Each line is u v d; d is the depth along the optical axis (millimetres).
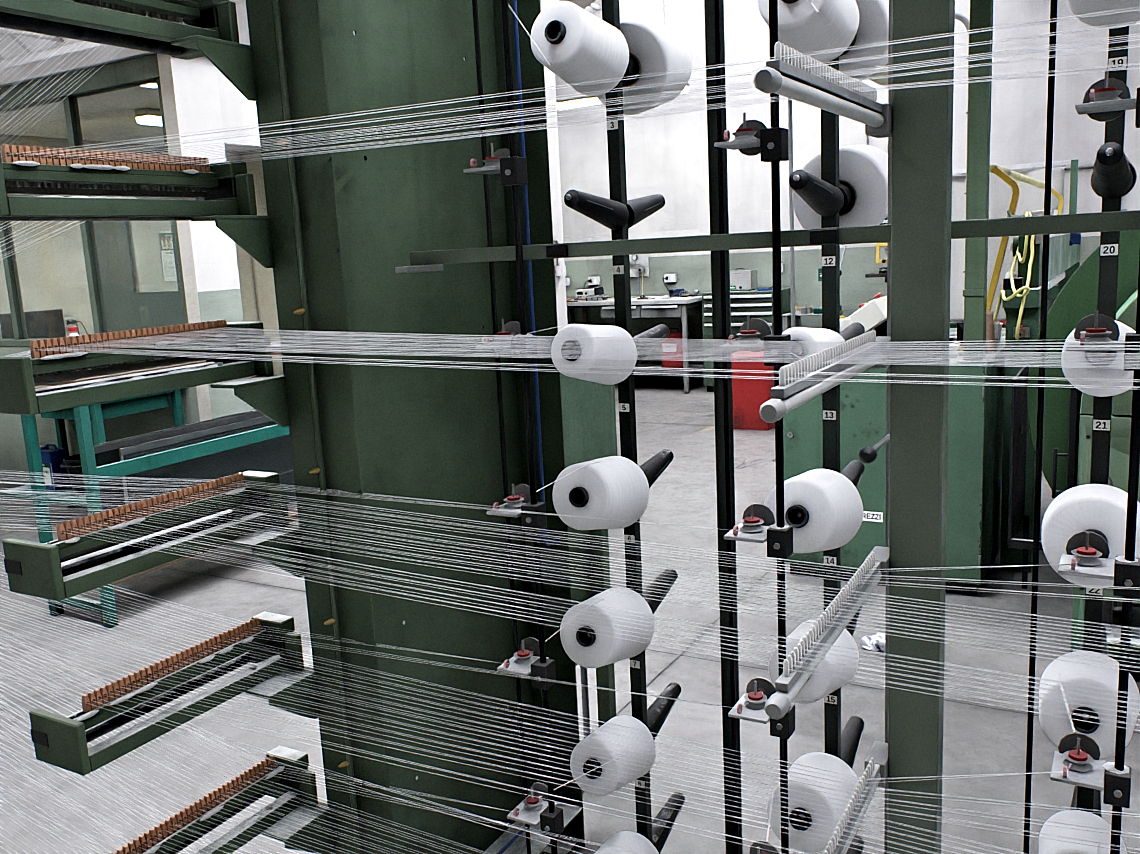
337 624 1712
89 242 5825
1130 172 1420
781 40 1531
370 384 1831
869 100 1055
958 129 8555
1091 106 1080
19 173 1356
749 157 9502
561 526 2267
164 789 2773
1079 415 3171
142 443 4269
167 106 5257
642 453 6906
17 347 6309
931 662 1208
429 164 1954
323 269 1603
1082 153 8128
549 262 2160
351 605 1706
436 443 2012
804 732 2899
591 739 1899
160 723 1555
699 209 9843
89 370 1493
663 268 10146
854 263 9190
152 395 5393
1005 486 4115
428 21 1932
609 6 1810
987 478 3870
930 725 1223
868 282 9158
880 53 1666
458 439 2077
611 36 1708
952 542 3862
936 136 1101
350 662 1732
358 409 1805
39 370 1393
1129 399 2939
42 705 3359
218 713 3228
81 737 1437
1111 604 3195
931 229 1121
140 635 3958
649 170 10033
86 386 1433
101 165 1455
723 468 1855
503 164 1474
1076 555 1193
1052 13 1172
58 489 5783
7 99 5916
